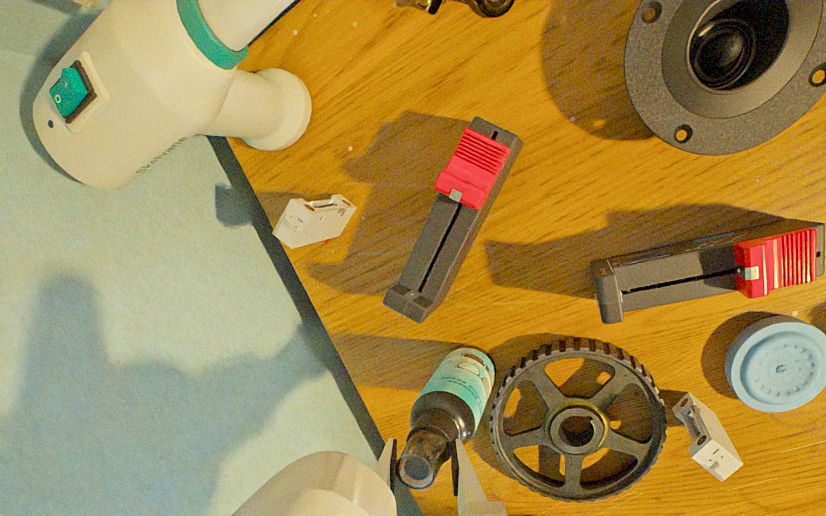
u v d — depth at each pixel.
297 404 0.384
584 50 0.245
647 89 0.215
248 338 0.354
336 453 0.096
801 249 0.214
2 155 0.221
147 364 0.273
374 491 0.093
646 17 0.229
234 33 0.181
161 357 0.283
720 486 0.334
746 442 0.313
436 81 0.277
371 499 0.090
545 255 0.306
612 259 0.280
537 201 0.292
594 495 0.351
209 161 0.365
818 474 0.305
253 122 0.274
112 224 0.272
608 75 0.247
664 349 0.306
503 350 0.345
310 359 0.415
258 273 0.384
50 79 0.197
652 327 0.303
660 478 0.348
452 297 0.340
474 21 0.255
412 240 0.330
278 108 0.285
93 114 0.193
